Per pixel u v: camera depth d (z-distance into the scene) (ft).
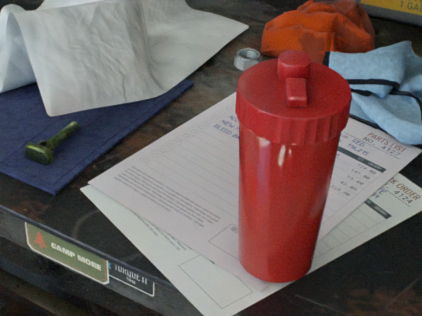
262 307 2.340
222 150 2.906
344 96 2.101
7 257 5.610
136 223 2.599
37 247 2.724
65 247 2.641
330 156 2.154
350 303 2.363
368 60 3.180
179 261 2.472
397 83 3.137
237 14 3.733
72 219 2.604
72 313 6.135
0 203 2.652
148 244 2.525
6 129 2.946
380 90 3.125
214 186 2.747
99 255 2.503
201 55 3.377
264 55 3.451
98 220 2.605
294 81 2.092
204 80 3.280
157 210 2.642
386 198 2.739
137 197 2.688
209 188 2.738
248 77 2.155
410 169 2.871
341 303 2.362
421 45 3.570
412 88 3.165
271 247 2.302
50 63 2.881
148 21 3.574
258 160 2.143
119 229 2.574
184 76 3.259
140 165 2.822
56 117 3.015
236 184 2.760
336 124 2.070
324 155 2.128
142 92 3.084
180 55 3.346
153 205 2.660
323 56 3.280
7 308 5.821
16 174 2.746
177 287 2.388
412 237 2.594
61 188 2.712
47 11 2.961
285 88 2.088
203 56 3.378
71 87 2.888
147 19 3.571
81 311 6.155
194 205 2.668
